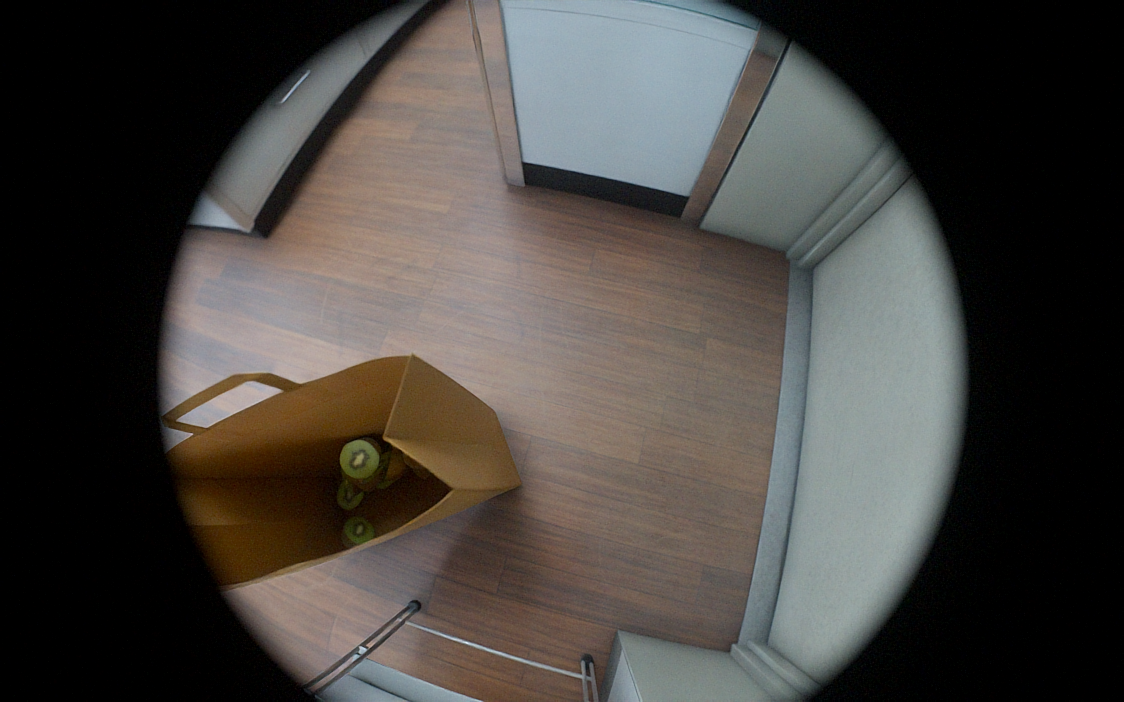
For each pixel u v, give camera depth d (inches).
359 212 30.11
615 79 19.47
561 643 21.45
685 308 27.34
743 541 22.94
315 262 28.85
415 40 37.24
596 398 25.58
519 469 24.34
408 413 11.50
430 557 22.88
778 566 22.34
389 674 14.95
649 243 28.87
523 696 20.55
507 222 29.51
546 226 29.37
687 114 20.39
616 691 17.62
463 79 34.62
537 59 19.33
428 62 35.72
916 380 15.32
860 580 15.36
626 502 23.73
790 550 21.99
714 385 25.75
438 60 35.75
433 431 13.52
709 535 23.09
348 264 28.71
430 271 28.38
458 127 32.60
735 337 26.70
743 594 22.04
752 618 21.51
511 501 23.81
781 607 20.86
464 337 26.88
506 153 27.10
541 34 17.74
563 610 22.00
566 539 23.16
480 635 21.59
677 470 24.23
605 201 29.99
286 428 13.34
